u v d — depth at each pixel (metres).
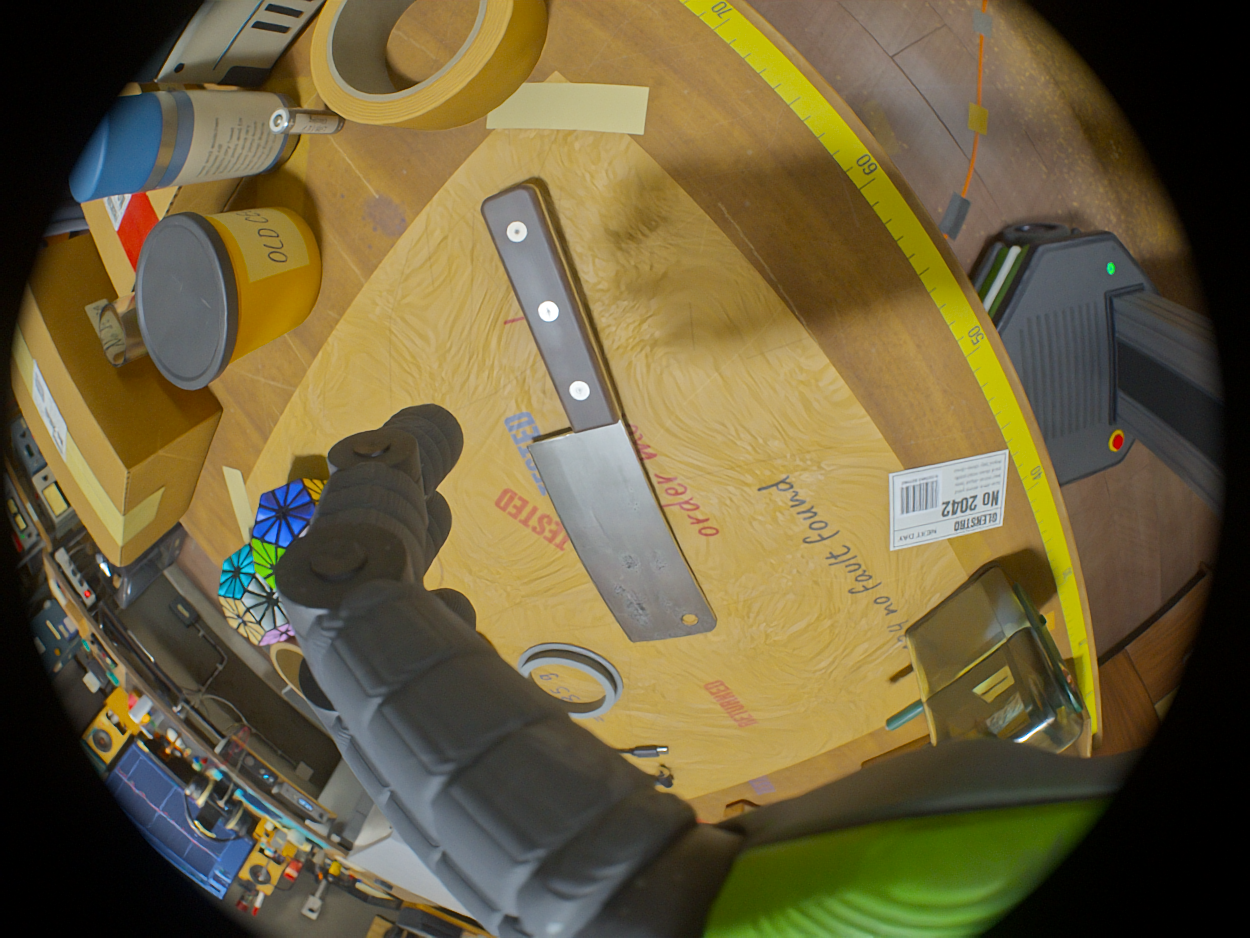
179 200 0.209
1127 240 0.772
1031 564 0.273
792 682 0.344
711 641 0.337
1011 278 0.757
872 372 0.246
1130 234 0.762
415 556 0.060
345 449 0.074
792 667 0.337
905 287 0.225
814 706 0.352
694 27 0.188
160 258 0.191
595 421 0.265
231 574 0.330
